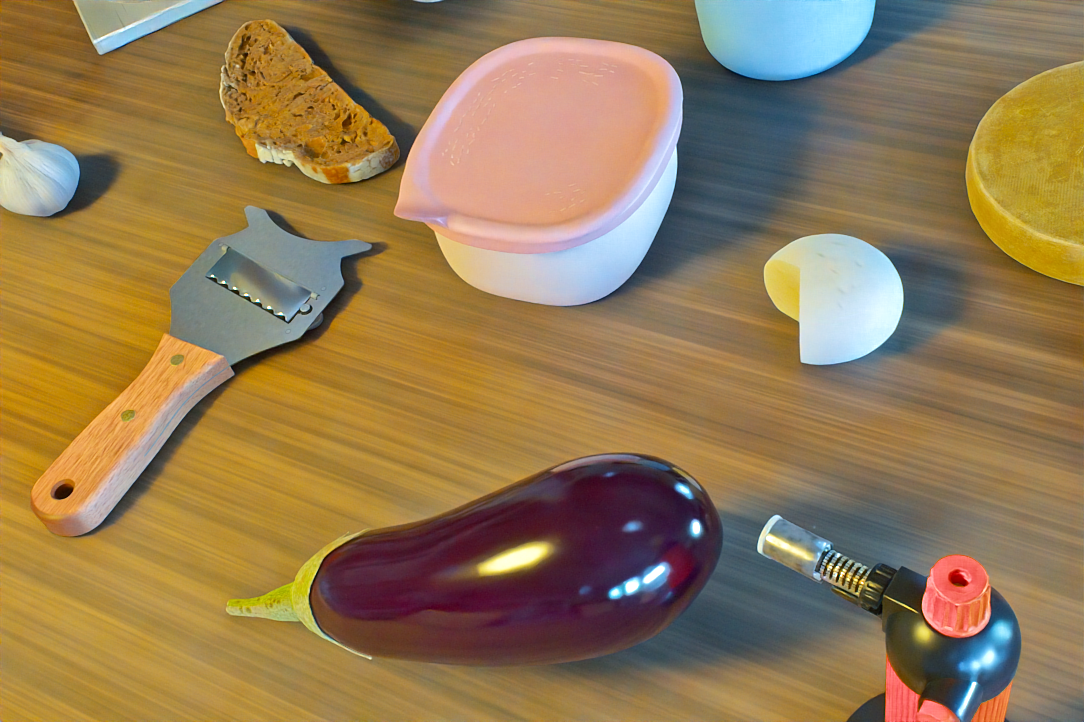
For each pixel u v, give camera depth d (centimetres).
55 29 92.7
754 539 57.1
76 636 60.9
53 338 73.5
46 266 77.4
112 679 59.1
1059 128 64.6
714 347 64.0
